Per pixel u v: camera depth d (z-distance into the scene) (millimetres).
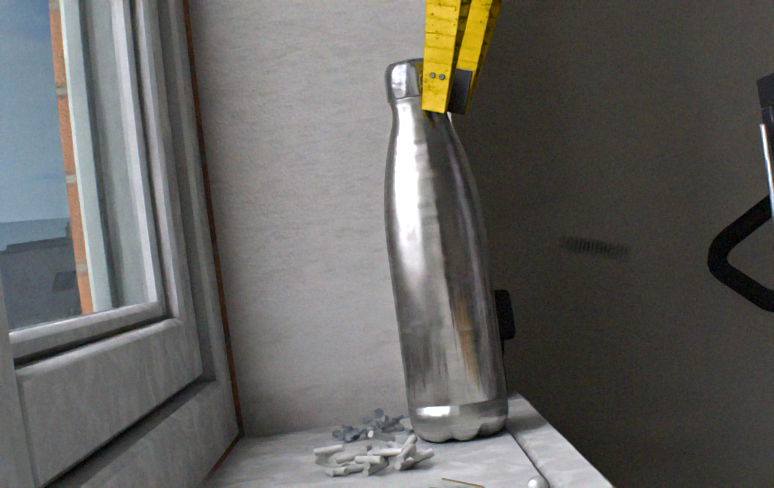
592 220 1663
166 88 888
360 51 944
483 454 726
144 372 666
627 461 1658
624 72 1667
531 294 1661
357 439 854
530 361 1660
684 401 1660
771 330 1662
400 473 700
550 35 1667
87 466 517
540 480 575
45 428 455
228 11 944
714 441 1659
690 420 1659
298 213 942
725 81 1667
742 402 1660
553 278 1662
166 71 888
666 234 1663
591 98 1666
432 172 781
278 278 941
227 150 943
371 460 699
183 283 847
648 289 1662
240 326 941
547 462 671
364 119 943
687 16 1668
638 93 1666
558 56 1667
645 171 1665
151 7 853
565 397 1659
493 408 783
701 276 1663
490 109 1665
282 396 940
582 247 1663
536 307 1661
